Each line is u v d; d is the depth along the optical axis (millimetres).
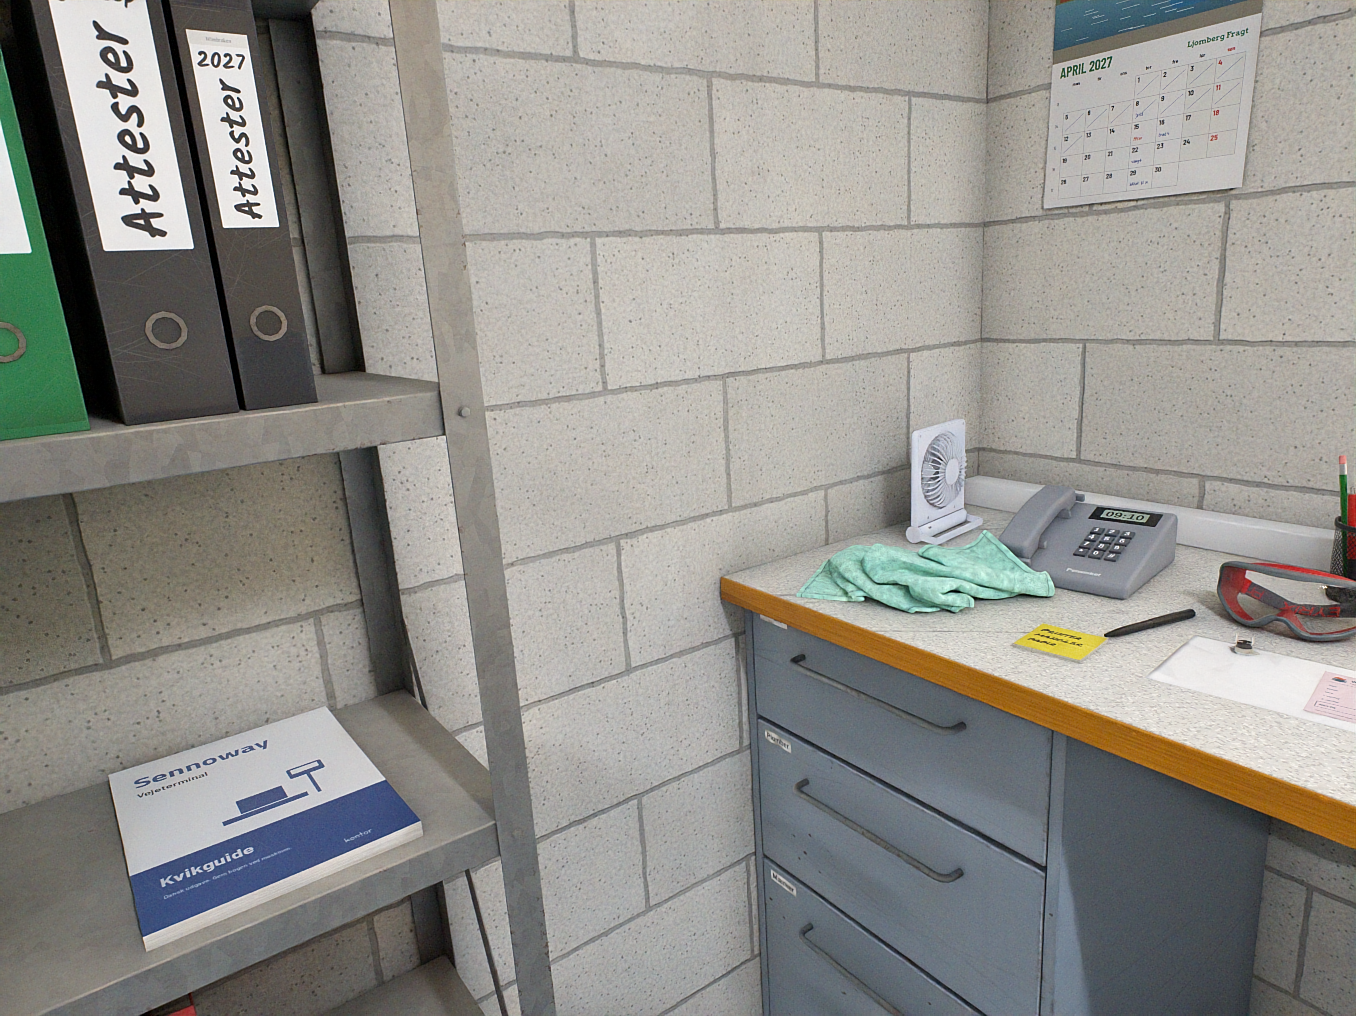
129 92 559
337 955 1077
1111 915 1074
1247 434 1270
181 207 585
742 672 1392
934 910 1154
